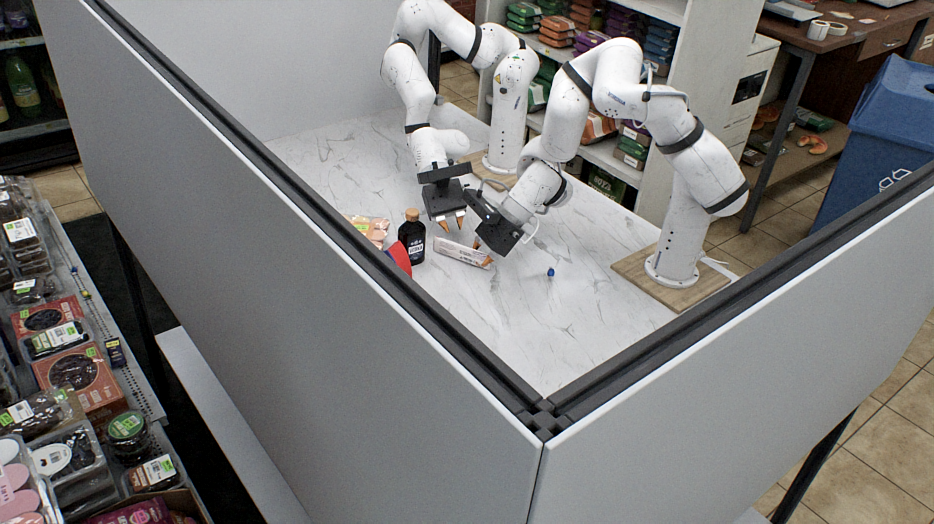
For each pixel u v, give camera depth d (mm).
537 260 1630
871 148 2580
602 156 2645
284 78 1940
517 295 1521
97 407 1608
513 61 1762
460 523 608
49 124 3166
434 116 2214
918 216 807
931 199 804
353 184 1847
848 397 1191
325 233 644
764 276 639
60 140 3152
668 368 531
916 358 2588
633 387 512
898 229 776
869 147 2582
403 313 561
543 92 2882
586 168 3237
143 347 2356
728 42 2320
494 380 509
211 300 1088
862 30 2833
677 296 1538
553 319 1465
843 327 862
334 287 654
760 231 3222
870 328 984
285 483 1718
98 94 1246
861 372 1140
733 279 1628
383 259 617
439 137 1657
